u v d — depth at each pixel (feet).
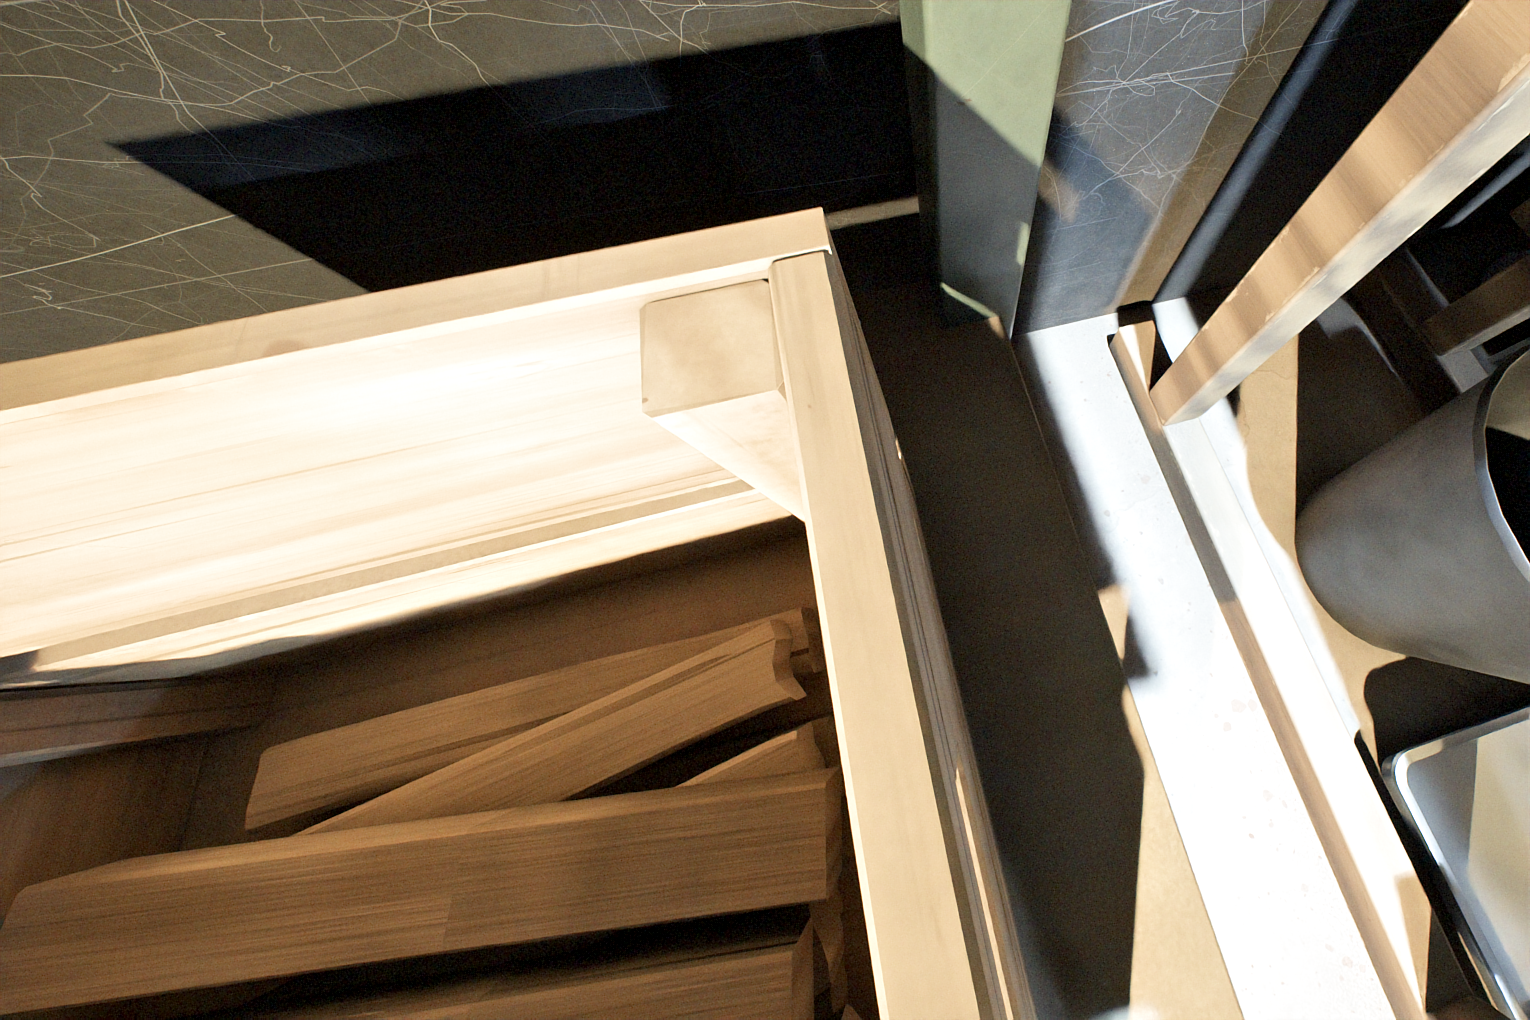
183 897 0.485
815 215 0.281
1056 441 1.702
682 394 0.250
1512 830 1.300
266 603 0.540
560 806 0.551
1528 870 1.269
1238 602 1.398
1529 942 1.218
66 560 0.356
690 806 0.514
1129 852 0.704
